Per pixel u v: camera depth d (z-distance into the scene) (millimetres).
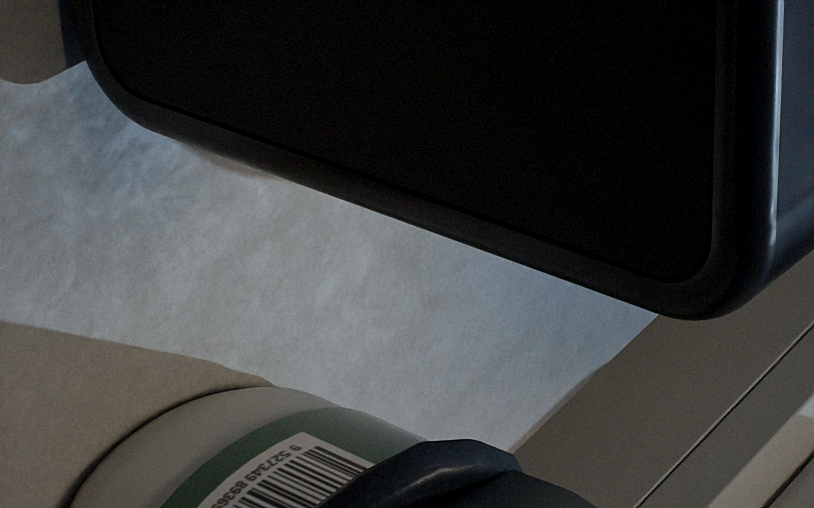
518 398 507
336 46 327
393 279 457
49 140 371
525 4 301
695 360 595
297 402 419
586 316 519
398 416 472
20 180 368
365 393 461
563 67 302
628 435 575
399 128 326
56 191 376
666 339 603
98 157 381
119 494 393
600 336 527
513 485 120
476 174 320
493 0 305
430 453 119
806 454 585
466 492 121
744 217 293
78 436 397
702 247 300
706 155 293
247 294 422
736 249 296
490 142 316
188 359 415
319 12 326
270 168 347
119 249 392
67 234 381
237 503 385
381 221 448
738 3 279
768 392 581
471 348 486
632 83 295
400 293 460
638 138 299
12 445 385
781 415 574
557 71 303
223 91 347
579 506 118
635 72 294
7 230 369
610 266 311
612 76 297
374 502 118
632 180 303
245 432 403
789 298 610
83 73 372
